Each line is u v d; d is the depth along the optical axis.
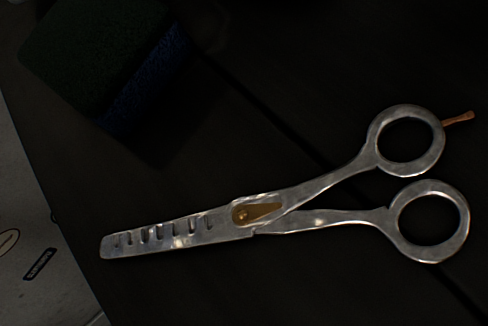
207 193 0.165
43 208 0.680
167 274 0.158
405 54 0.154
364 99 0.154
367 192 0.141
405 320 0.121
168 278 0.157
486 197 0.124
